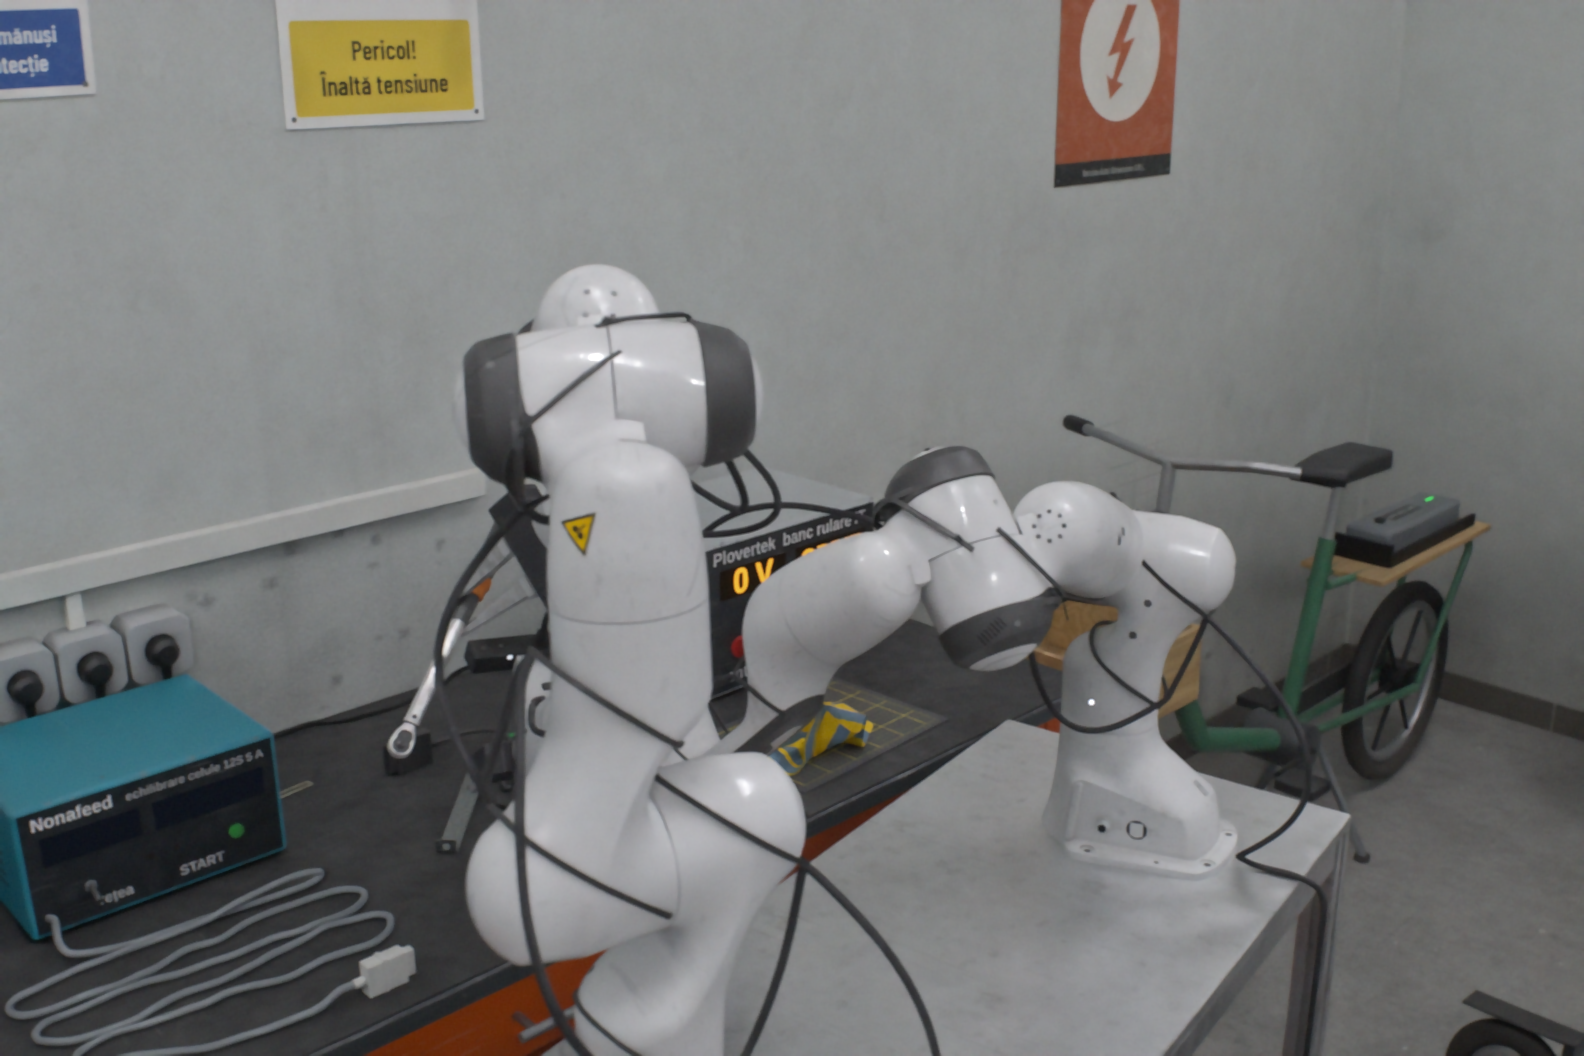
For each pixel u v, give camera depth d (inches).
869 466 114.72
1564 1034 98.14
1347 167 156.20
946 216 115.02
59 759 67.07
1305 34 145.40
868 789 77.79
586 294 45.10
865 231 109.31
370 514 85.32
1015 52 116.69
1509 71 152.11
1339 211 156.86
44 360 72.38
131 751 67.89
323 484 83.92
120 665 75.91
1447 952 123.56
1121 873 67.69
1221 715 160.58
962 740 82.86
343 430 84.09
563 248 91.68
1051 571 57.31
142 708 72.29
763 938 62.99
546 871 40.22
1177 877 67.28
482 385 41.19
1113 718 68.00
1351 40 151.74
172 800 67.09
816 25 102.11
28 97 69.29
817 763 80.13
